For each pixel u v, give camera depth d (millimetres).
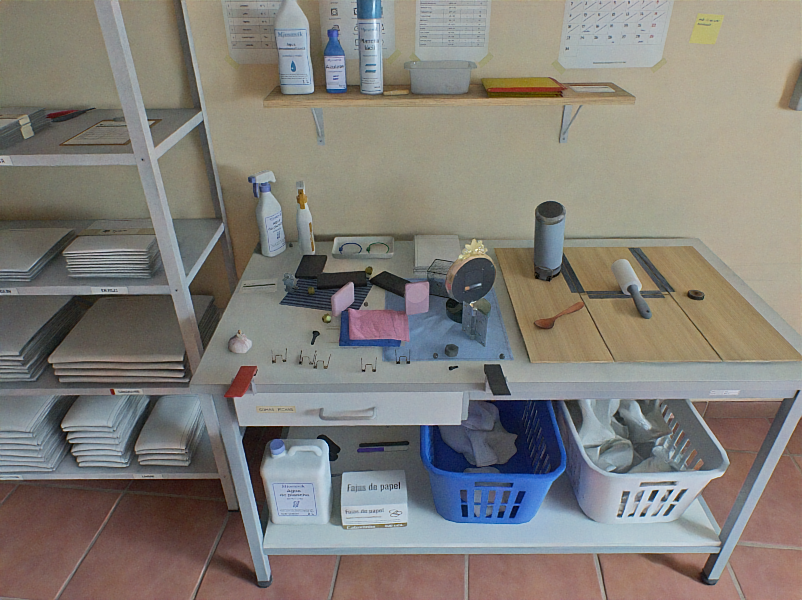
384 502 1645
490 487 1575
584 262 1718
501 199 1847
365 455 1943
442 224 1895
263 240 1769
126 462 1901
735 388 1271
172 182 1818
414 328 1447
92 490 2073
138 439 1885
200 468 1901
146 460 1905
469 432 1942
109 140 1381
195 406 2006
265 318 1496
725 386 1268
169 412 1978
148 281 1512
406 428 2051
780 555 1822
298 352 1367
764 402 2309
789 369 1292
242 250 1949
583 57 1614
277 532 1688
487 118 1707
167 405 2009
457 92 1551
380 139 1742
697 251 1773
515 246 1845
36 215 1880
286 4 1438
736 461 2157
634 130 1726
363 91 1538
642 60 1618
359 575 1778
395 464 1907
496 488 1577
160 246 1428
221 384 1269
